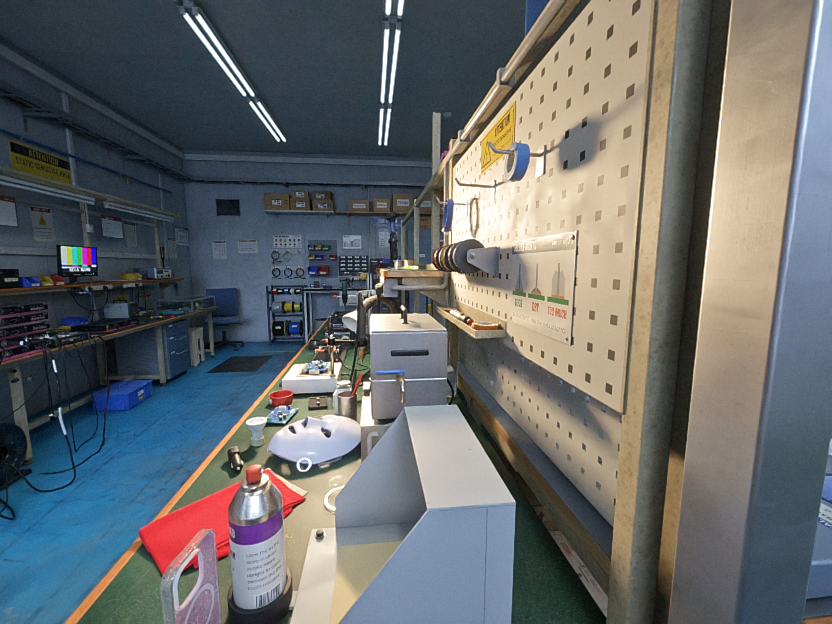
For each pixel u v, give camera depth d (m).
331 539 0.594
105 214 3.730
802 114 0.227
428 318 0.924
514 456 0.815
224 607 0.482
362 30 2.713
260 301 5.871
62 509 1.839
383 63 3.021
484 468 0.422
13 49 2.899
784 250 0.238
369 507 0.621
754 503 0.260
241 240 5.719
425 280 1.215
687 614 0.315
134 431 2.708
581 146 0.442
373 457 0.610
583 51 0.435
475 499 0.366
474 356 1.119
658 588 0.394
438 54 3.021
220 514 0.645
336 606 0.476
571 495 0.606
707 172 0.329
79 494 1.960
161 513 0.665
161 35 2.772
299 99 3.834
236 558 0.443
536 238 0.562
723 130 0.277
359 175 5.793
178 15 2.551
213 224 5.644
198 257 5.681
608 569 0.478
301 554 0.570
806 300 0.243
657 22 0.325
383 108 3.861
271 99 3.834
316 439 0.838
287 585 0.481
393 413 0.769
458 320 0.829
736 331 0.269
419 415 0.572
